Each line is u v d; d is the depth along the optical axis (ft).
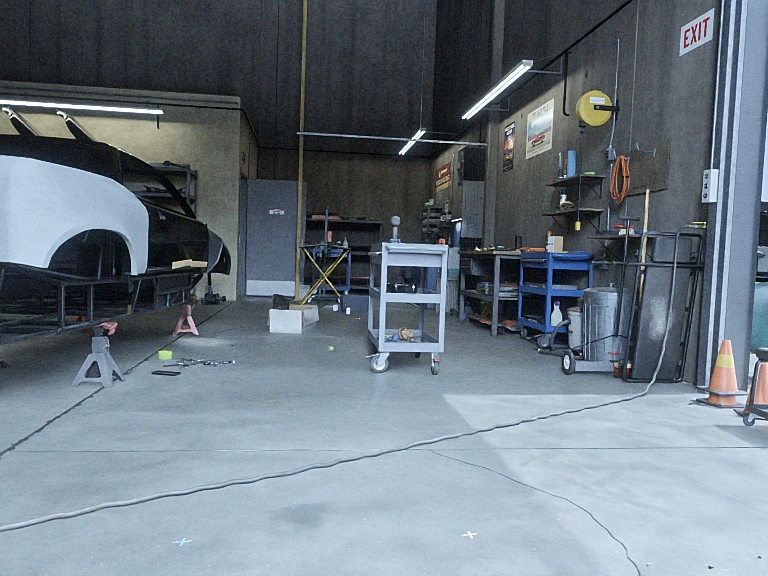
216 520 5.900
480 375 13.760
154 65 41.043
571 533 5.899
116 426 8.856
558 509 6.461
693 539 5.866
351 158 43.158
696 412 11.001
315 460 7.713
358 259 43.687
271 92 41.708
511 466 7.756
